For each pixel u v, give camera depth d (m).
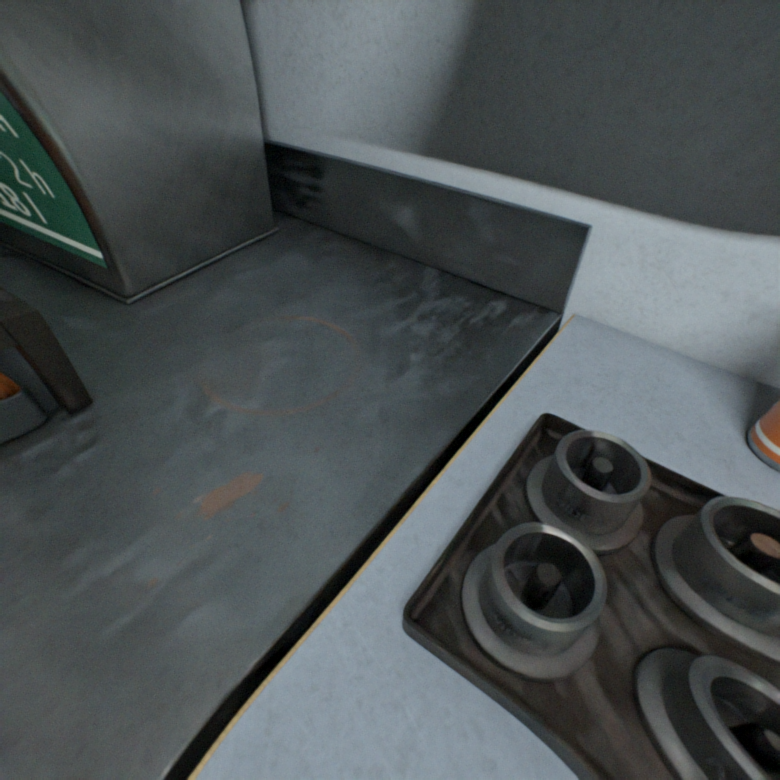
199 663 0.230
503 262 0.508
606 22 0.371
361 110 0.537
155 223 0.470
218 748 0.207
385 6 0.460
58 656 0.234
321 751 0.206
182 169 0.472
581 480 0.296
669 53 0.360
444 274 0.560
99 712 0.218
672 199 0.398
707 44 0.351
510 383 0.438
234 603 0.254
